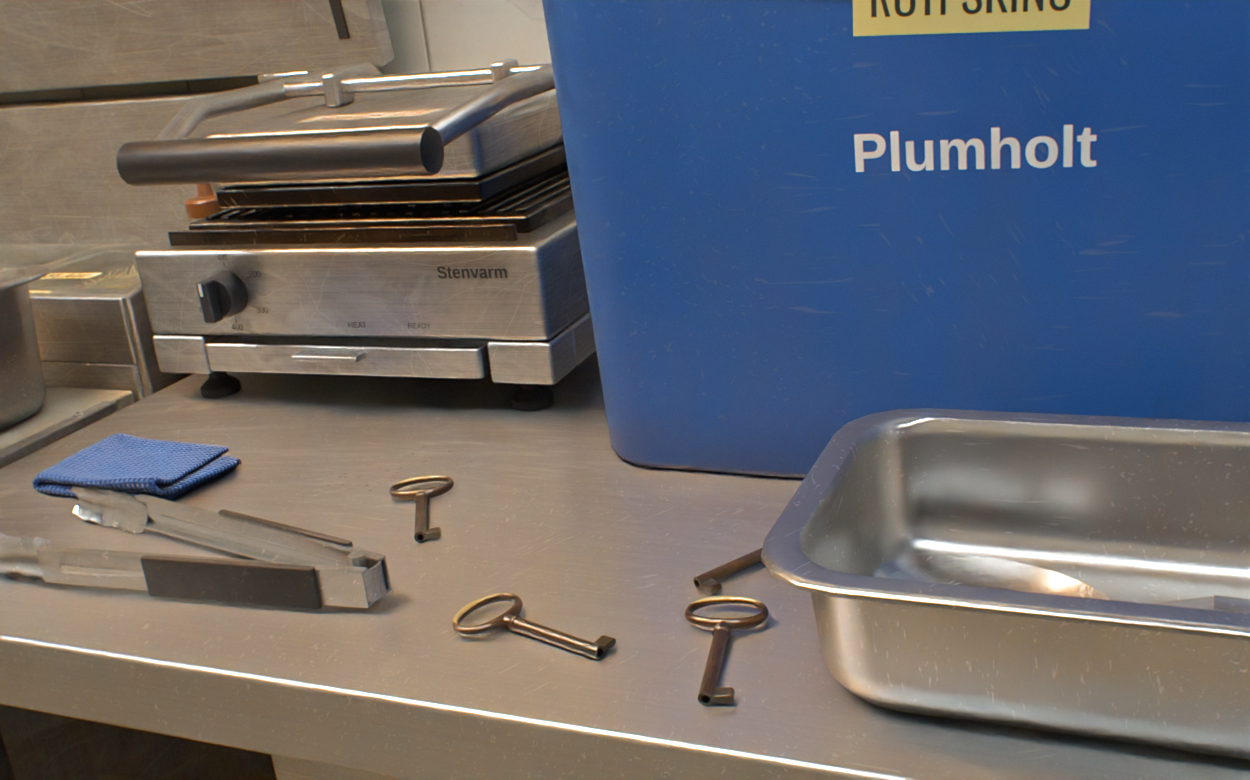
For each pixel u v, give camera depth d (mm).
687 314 666
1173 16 525
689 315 666
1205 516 536
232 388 921
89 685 589
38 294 975
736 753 461
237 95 920
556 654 537
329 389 910
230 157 775
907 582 434
